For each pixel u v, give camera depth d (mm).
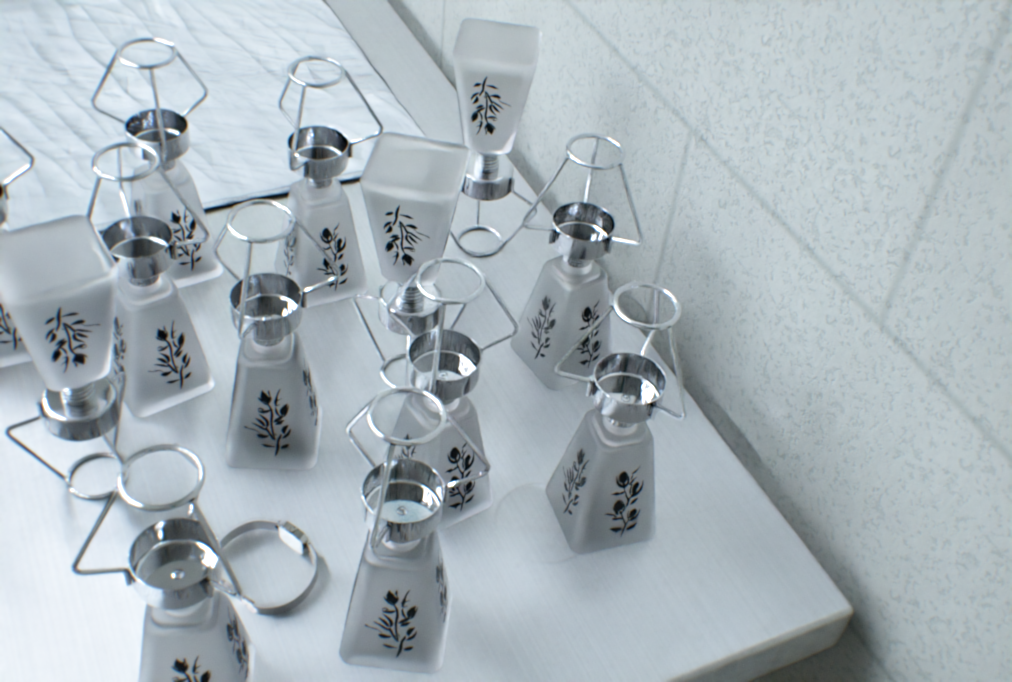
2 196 719
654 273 880
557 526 731
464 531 721
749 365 793
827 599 711
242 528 696
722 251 790
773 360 766
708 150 777
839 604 710
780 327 750
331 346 825
